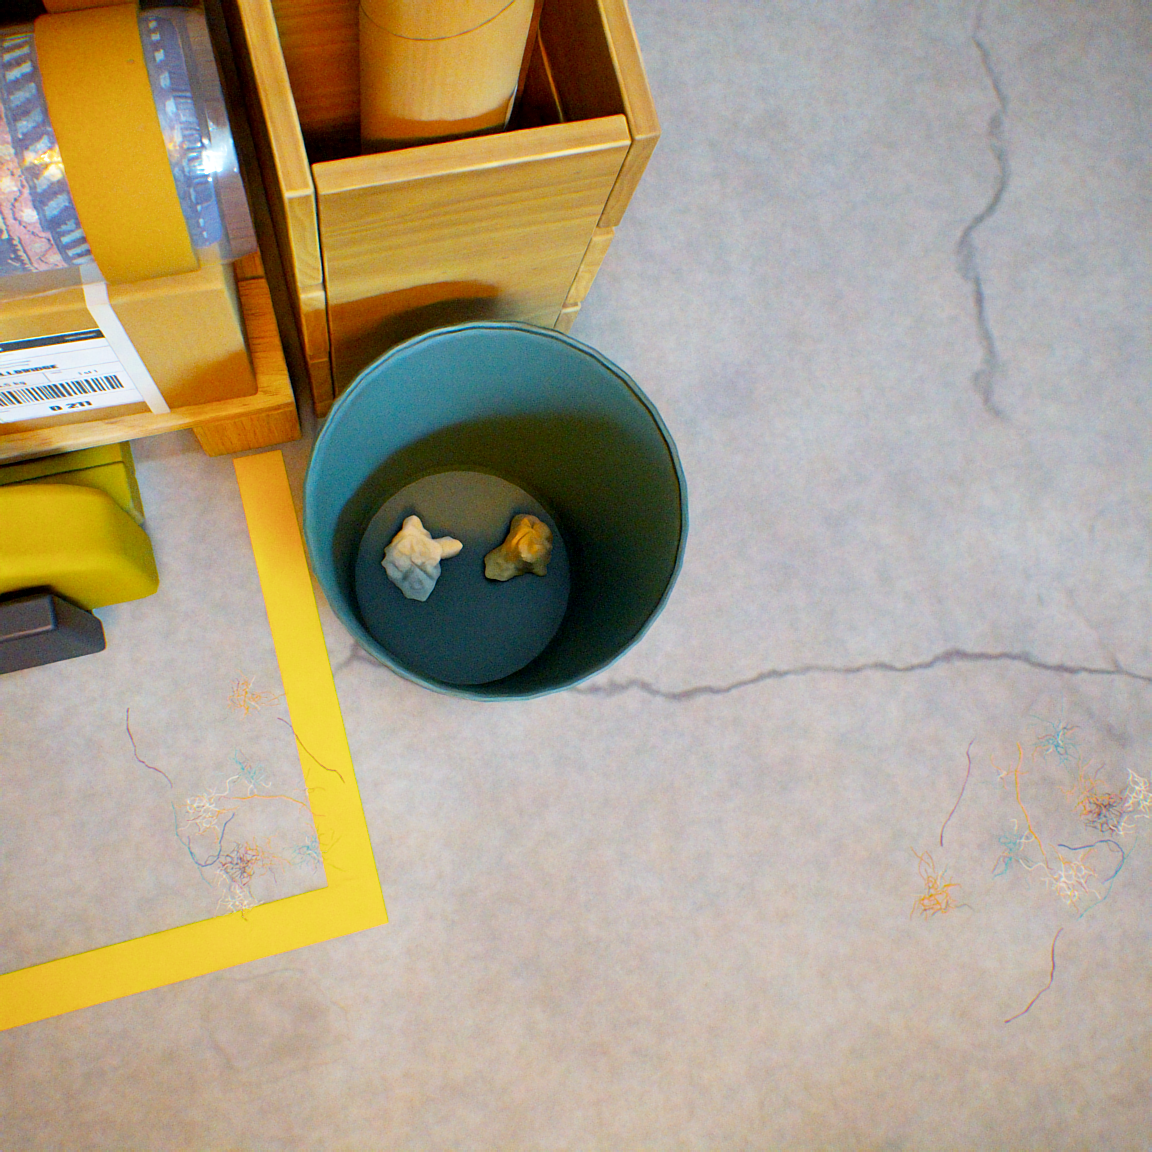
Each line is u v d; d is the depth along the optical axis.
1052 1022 1.064
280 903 0.980
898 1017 1.044
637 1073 1.004
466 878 1.006
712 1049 1.016
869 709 1.081
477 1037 0.989
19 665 0.905
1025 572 1.123
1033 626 1.116
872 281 1.143
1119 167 1.202
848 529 1.103
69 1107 0.936
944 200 1.167
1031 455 1.141
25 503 0.778
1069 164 1.194
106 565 0.819
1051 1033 1.062
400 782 1.009
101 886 0.963
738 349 1.112
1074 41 1.216
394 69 0.639
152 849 0.972
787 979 1.034
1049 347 1.161
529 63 0.849
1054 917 1.078
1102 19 1.224
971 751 1.089
